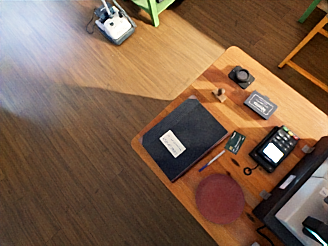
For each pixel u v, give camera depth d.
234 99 0.785
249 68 0.809
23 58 2.125
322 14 1.777
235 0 1.940
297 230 0.502
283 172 0.694
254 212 0.648
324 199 0.484
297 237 0.529
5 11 2.355
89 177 1.693
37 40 2.162
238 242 0.659
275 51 1.749
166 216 1.531
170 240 1.484
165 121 0.776
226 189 0.704
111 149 1.729
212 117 0.759
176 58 1.866
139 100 1.809
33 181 1.753
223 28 1.879
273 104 0.745
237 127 0.756
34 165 1.791
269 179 0.695
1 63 2.153
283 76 1.682
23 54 2.139
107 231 1.562
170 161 0.739
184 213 1.519
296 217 0.510
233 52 0.837
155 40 1.948
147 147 0.764
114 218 1.580
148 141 0.767
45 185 1.728
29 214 1.682
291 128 0.728
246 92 0.786
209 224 0.685
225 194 0.700
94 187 1.665
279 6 1.857
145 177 1.629
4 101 2.017
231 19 1.892
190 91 0.819
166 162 0.740
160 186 1.594
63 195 1.684
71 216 1.630
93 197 1.645
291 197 0.577
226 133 0.736
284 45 1.751
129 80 1.875
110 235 1.551
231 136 0.750
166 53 1.894
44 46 2.126
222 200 0.697
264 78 0.790
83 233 1.582
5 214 1.711
